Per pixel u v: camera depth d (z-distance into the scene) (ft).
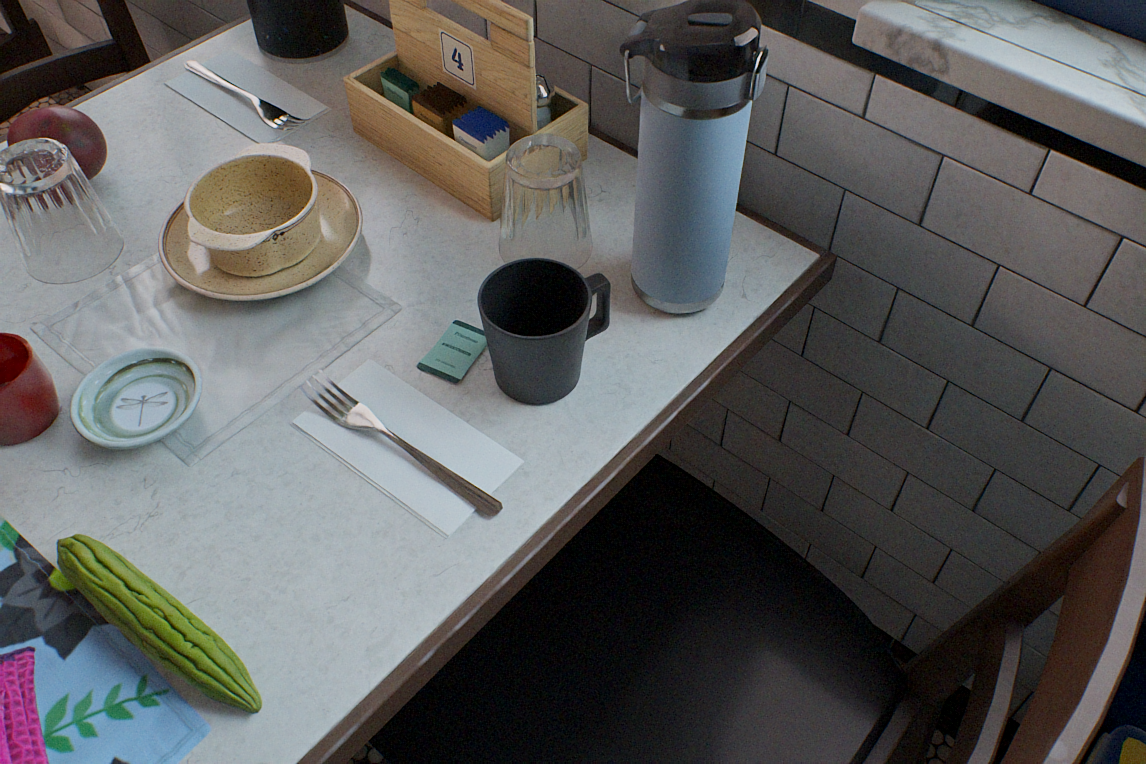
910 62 2.602
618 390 2.672
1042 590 2.605
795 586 3.389
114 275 2.926
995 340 3.100
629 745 3.038
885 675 3.200
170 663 2.085
